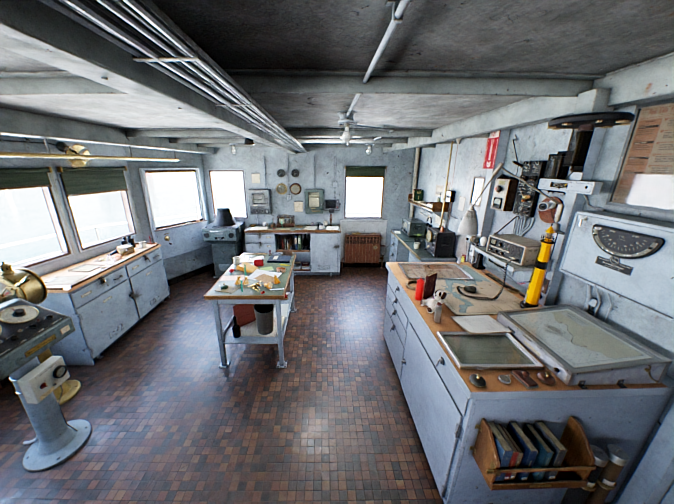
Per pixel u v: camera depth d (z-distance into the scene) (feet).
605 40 2.300
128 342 9.889
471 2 1.803
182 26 2.130
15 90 3.256
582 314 5.237
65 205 9.459
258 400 7.475
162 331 10.569
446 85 3.295
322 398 7.549
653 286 3.938
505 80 3.281
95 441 6.286
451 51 2.596
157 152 13.034
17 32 1.240
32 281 6.519
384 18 2.019
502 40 2.349
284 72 3.135
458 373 4.280
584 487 4.224
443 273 8.210
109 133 7.562
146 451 6.086
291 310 12.070
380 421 6.861
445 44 2.446
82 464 5.783
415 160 15.139
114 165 11.326
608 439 4.398
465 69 3.080
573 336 4.686
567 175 5.981
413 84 3.289
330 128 8.076
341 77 3.258
